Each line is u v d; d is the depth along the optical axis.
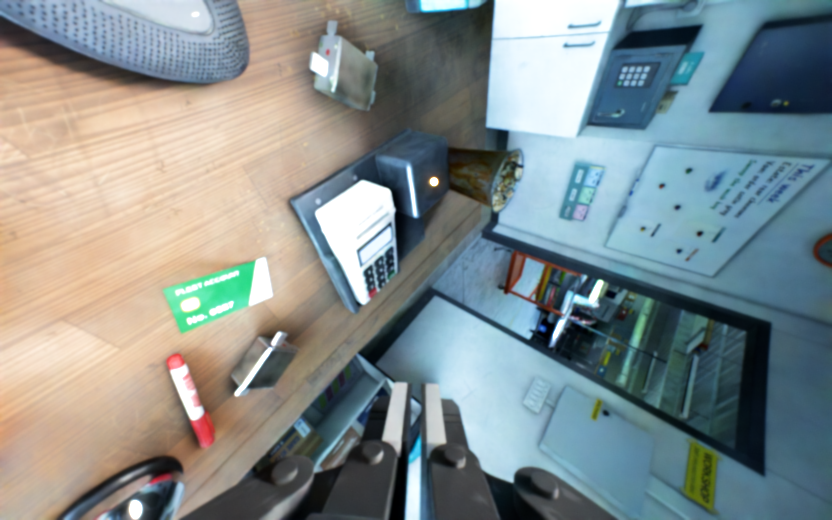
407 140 0.390
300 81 0.288
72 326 0.235
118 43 0.180
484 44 0.494
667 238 2.366
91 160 0.210
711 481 1.670
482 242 3.465
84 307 0.235
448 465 0.069
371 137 0.378
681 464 1.724
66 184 0.206
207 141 0.250
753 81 1.619
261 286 0.336
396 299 0.584
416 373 2.233
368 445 0.073
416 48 0.384
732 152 1.879
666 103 1.701
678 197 2.162
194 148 0.245
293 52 0.275
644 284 2.529
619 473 1.626
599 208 2.541
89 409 0.265
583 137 2.290
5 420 0.233
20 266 0.207
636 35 1.744
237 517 0.057
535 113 1.915
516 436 1.877
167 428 0.322
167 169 0.238
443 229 0.627
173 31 0.192
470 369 2.201
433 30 0.396
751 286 2.271
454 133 0.522
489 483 0.071
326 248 0.376
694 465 1.716
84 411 0.263
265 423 0.431
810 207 1.867
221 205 0.274
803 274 2.074
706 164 1.975
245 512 0.058
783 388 1.935
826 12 1.494
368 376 2.256
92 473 0.289
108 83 0.204
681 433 1.816
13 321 0.215
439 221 0.600
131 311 0.257
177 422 0.328
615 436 1.733
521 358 2.212
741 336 6.642
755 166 1.867
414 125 0.433
